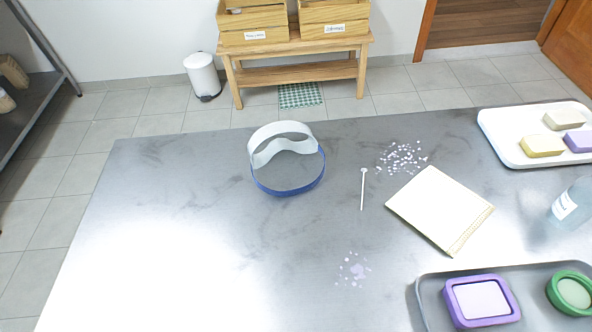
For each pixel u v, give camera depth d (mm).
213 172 726
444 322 501
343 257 581
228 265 582
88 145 2078
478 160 707
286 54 1936
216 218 648
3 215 1758
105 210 675
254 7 2014
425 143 748
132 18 2081
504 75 2315
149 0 2004
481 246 580
